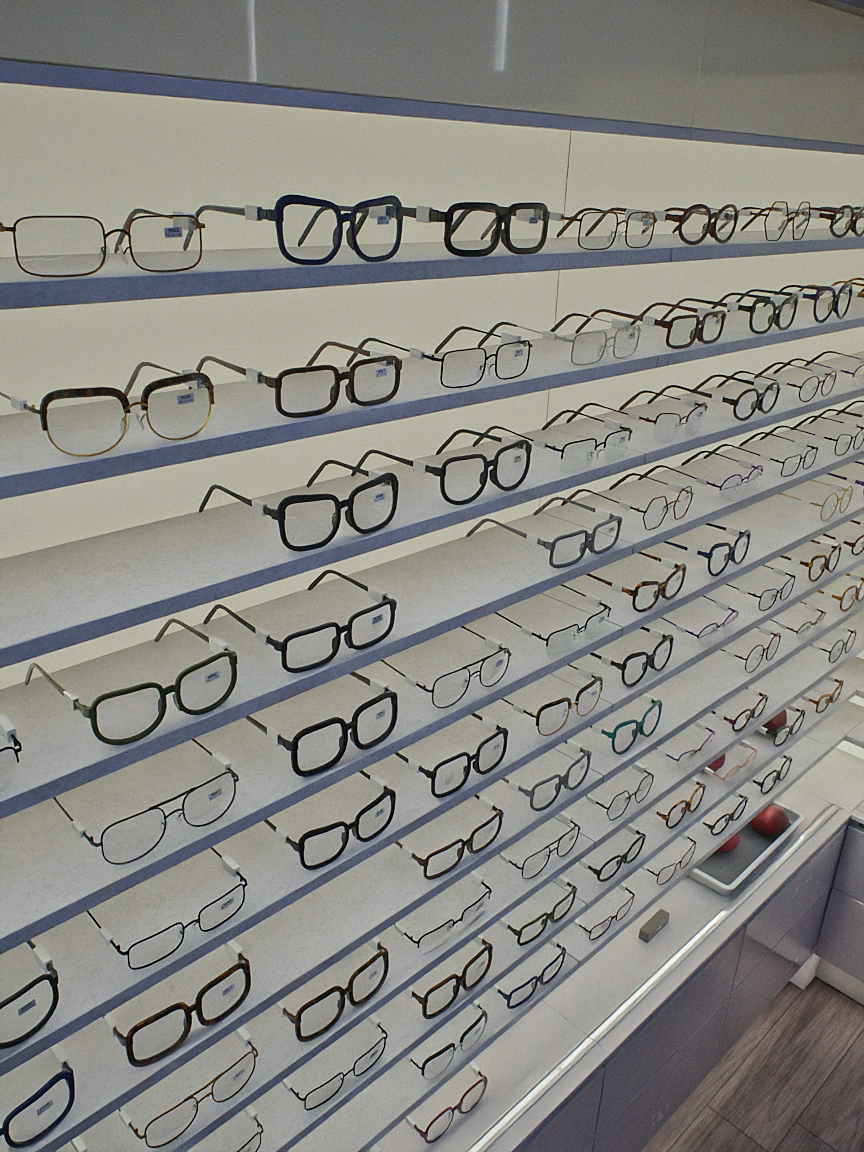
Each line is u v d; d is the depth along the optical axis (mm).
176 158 788
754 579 1726
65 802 875
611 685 1350
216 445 717
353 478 1024
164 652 898
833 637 2058
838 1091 2065
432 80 746
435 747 1191
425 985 1295
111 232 617
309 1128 1104
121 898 930
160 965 854
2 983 830
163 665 875
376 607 909
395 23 705
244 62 632
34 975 839
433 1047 1344
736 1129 1975
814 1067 2119
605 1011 1578
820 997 2302
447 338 1042
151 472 864
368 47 695
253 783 911
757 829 1996
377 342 1005
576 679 1363
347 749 969
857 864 2122
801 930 2123
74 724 779
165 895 936
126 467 670
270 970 1005
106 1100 861
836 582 2034
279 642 847
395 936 1216
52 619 689
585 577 1404
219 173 819
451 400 884
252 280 694
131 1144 948
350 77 693
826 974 2332
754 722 1724
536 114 837
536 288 1157
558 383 990
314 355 921
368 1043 1206
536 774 1349
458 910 1262
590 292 1235
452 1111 1361
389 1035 1218
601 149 1161
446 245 835
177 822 854
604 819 1450
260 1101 1127
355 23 682
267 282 704
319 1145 1204
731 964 1827
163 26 587
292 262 725
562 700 1214
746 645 1744
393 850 1189
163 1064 897
